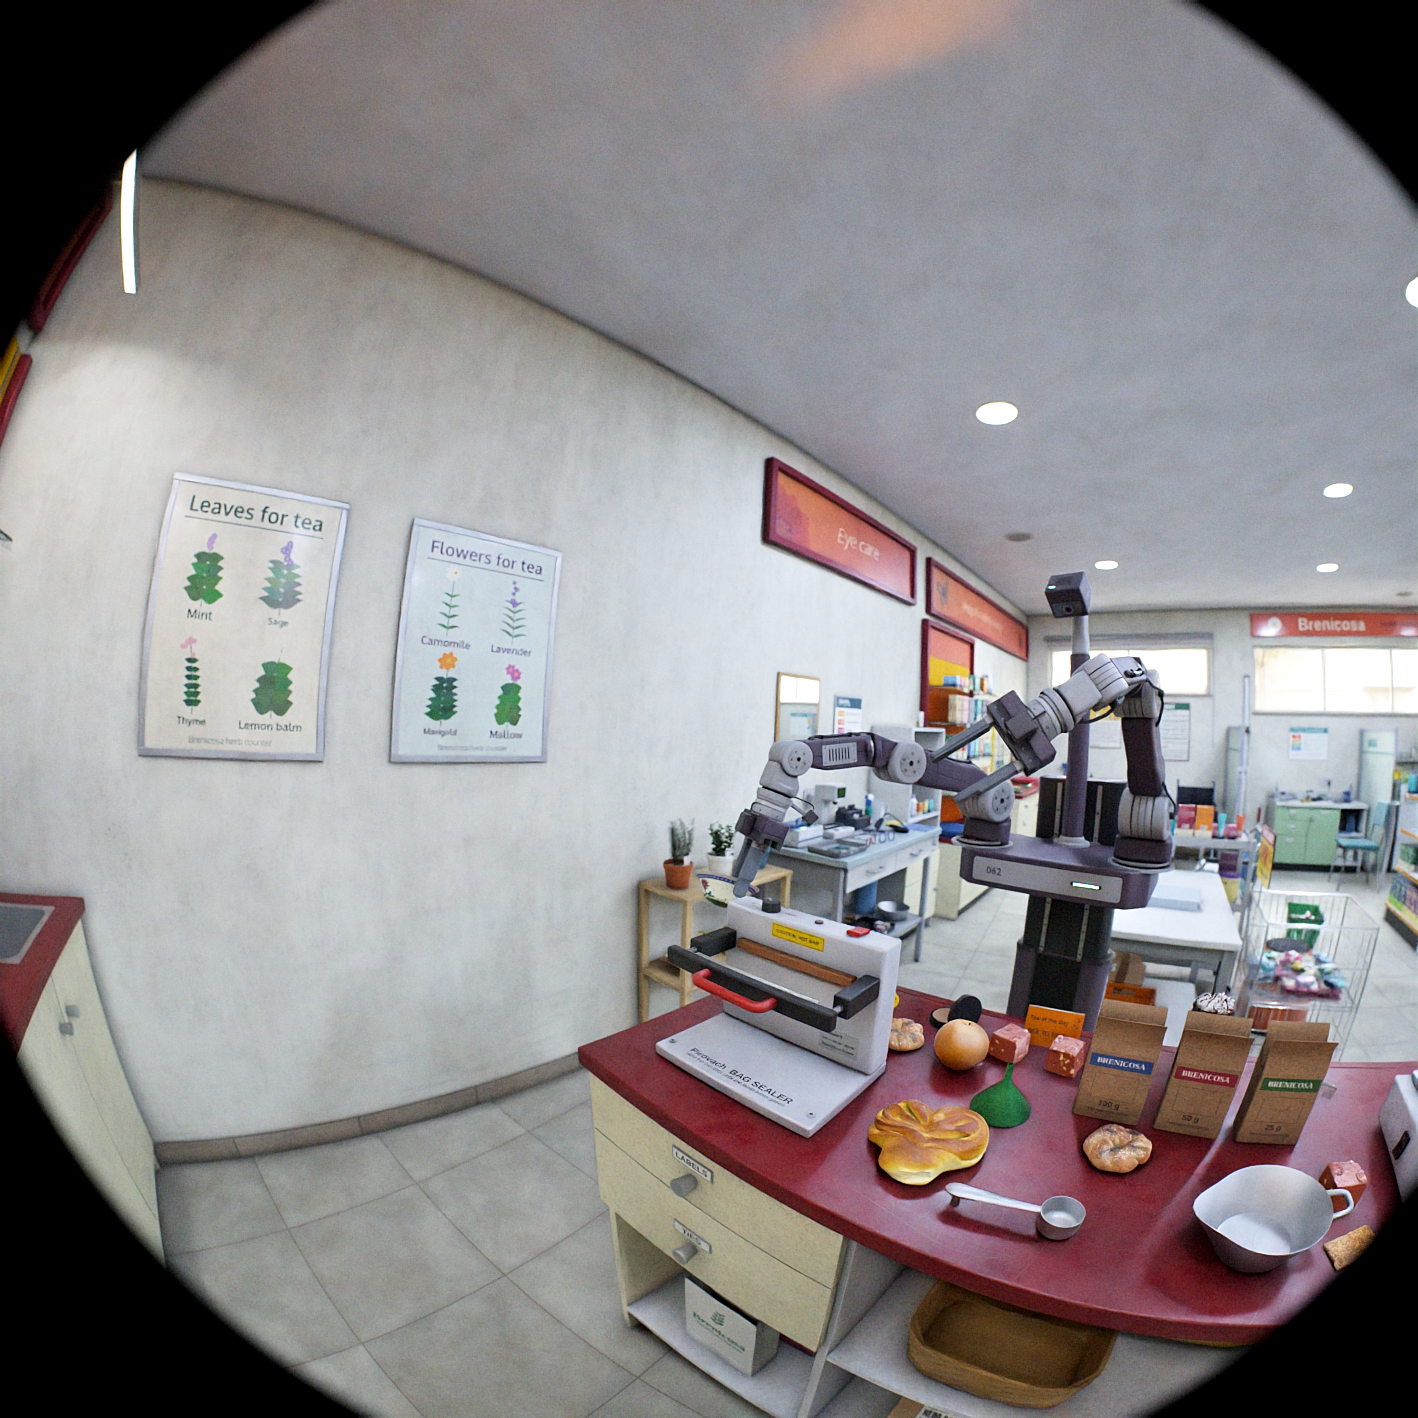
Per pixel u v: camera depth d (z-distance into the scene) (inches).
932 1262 14.57
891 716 150.72
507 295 63.99
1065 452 104.08
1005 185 42.81
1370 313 35.72
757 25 26.49
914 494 137.85
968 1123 21.46
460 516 62.95
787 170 45.38
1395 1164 8.08
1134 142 31.06
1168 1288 9.52
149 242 24.51
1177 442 89.26
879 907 124.75
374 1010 52.64
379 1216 35.54
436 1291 28.30
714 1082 27.33
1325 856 153.94
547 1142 56.22
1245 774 164.96
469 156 39.16
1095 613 250.62
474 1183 45.65
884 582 145.74
